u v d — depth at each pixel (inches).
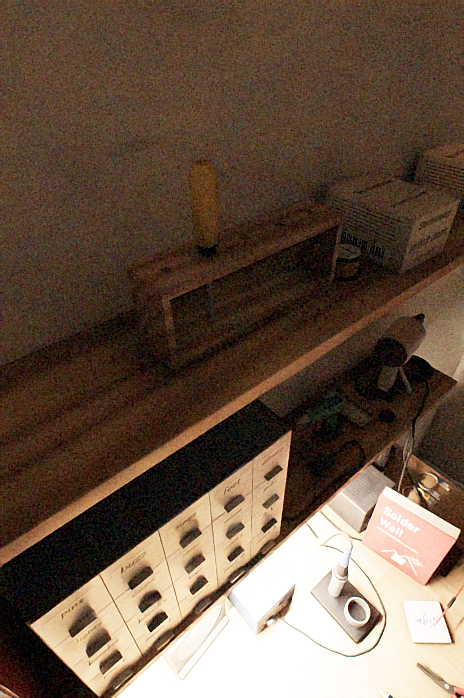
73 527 17.38
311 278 20.92
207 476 19.09
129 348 17.66
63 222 15.73
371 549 40.65
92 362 17.03
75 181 15.28
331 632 35.76
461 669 33.84
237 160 19.49
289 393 34.73
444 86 27.24
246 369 16.63
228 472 19.24
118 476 13.26
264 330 18.48
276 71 18.48
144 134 16.06
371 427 35.16
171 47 15.14
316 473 31.29
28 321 16.78
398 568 39.43
